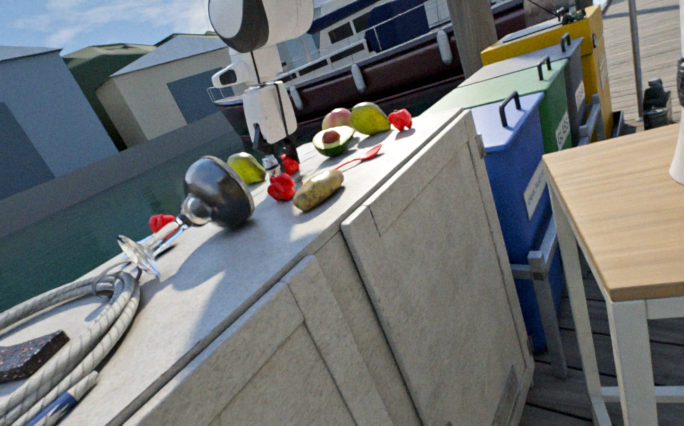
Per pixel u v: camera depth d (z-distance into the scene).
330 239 0.455
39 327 0.508
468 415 0.692
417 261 0.582
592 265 0.410
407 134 0.726
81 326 0.455
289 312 0.379
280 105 0.716
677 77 0.415
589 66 1.845
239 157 0.814
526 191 0.974
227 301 0.372
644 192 0.452
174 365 0.307
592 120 1.637
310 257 0.409
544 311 0.953
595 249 0.394
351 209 0.486
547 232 1.032
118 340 0.383
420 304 0.583
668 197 0.427
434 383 0.592
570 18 1.811
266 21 0.539
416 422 0.579
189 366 0.308
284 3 0.562
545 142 1.231
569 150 0.634
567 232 0.681
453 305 0.668
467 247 0.724
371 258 0.484
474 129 0.763
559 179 0.557
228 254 0.492
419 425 0.585
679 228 0.377
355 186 0.553
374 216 0.494
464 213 0.721
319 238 0.440
